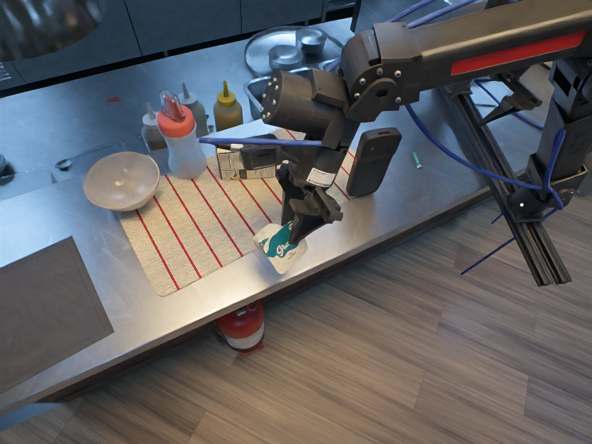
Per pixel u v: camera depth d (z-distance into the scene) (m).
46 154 0.862
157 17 2.031
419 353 1.494
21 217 0.603
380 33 0.327
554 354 1.530
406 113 0.820
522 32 0.299
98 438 1.243
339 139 0.395
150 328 0.523
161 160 0.692
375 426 1.334
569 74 0.366
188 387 1.358
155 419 1.291
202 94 1.018
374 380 1.424
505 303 1.643
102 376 1.246
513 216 0.653
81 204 0.626
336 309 1.571
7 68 1.872
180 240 0.600
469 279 1.696
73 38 0.308
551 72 0.402
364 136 0.546
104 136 0.907
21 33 0.279
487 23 0.312
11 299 0.527
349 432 1.317
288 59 1.033
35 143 0.878
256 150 0.382
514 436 1.346
